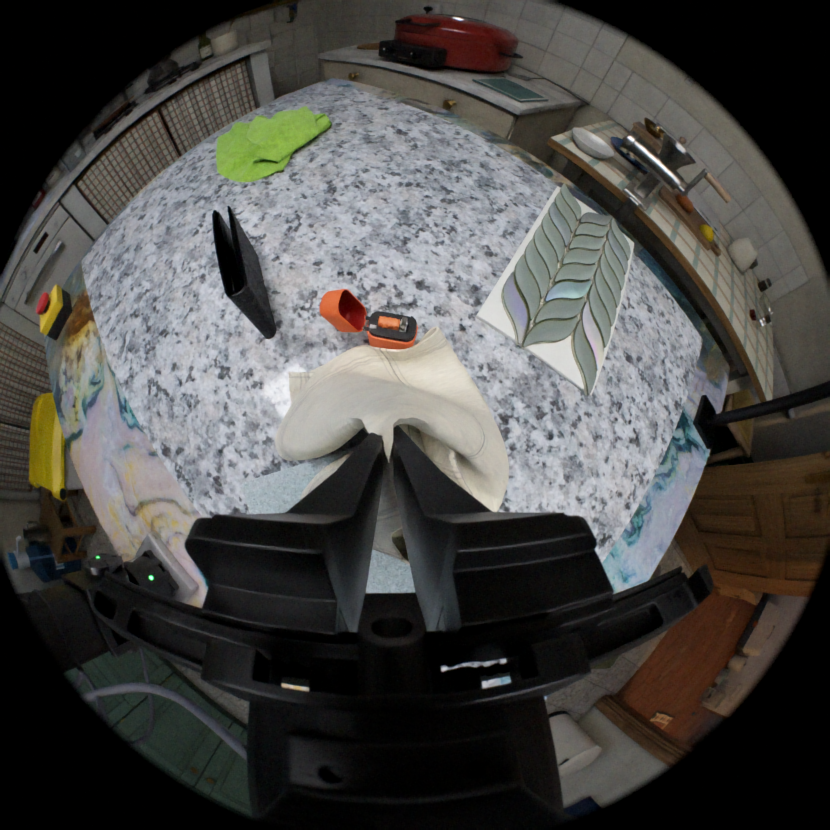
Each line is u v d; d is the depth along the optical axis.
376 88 0.405
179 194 0.324
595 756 0.534
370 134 0.367
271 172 0.332
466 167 0.367
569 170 0.590
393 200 0.343
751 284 0.535
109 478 0.257
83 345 0.274
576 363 0.320
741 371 0.565
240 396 0.290
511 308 0.315
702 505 0.832
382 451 0.114
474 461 0.224
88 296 0.284
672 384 0.343
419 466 0.094
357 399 0.155
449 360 0.305
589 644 0.053
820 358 0.344
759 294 0.540
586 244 0.345
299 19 0.453
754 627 0.951
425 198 0.348
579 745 0.622
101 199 0.495
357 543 0.077
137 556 0.234
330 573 0.051
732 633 1.075
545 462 0.308
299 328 0.306
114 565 0.153
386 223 0.335
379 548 0.201
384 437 0.113
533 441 0.310
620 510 0.308
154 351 0.287
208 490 0.273
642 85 0.331
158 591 0.204
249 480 0.261
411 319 0.257
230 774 0.369
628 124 0.560
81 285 0.285
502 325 0.320
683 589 0.055
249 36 0.414
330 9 0.418
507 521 0.052
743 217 0.443
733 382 0.607
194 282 0.304
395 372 0.302
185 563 0.256
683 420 0.338
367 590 0.255
